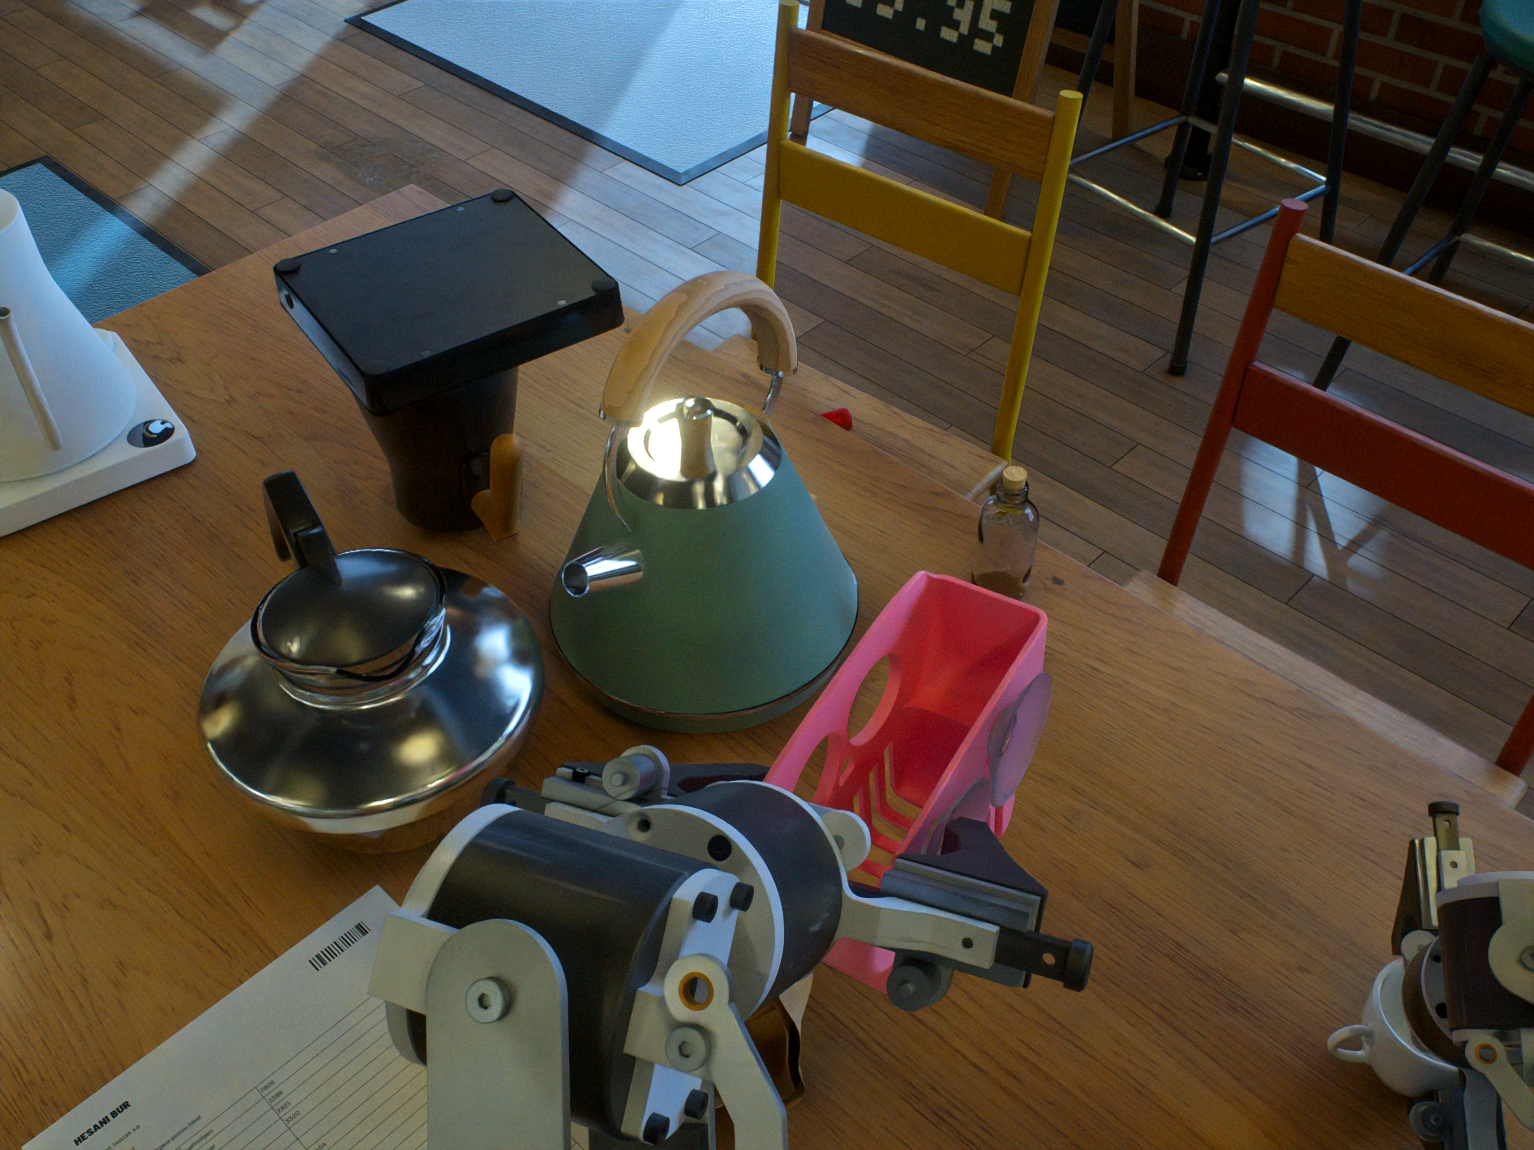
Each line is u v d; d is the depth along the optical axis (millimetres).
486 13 3506
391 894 803
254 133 3077
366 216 1345
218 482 1066
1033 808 842
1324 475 2217
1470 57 2632
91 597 978
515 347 892
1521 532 1142
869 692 909
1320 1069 722
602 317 919
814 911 349
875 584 980
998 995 754
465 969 264
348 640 737
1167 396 2367
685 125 3068
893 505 1039
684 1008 260
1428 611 2001
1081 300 2576
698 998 296
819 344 2486
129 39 3435
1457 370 1126
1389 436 1182
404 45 3383
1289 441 1255
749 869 325
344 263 939
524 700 786
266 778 743
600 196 2866
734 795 359
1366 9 2721
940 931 369
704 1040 256
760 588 843
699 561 826
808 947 348
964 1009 748
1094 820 835
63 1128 707
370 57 3348
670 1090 282
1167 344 2474
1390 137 2590
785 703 883
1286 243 1178
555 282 920
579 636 883
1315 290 1179
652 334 757
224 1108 713
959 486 1499
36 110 3168
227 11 3549
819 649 882
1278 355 2448
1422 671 1920
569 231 2769
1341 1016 743
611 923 270
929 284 2620
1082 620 953
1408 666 1927
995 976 372
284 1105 714
